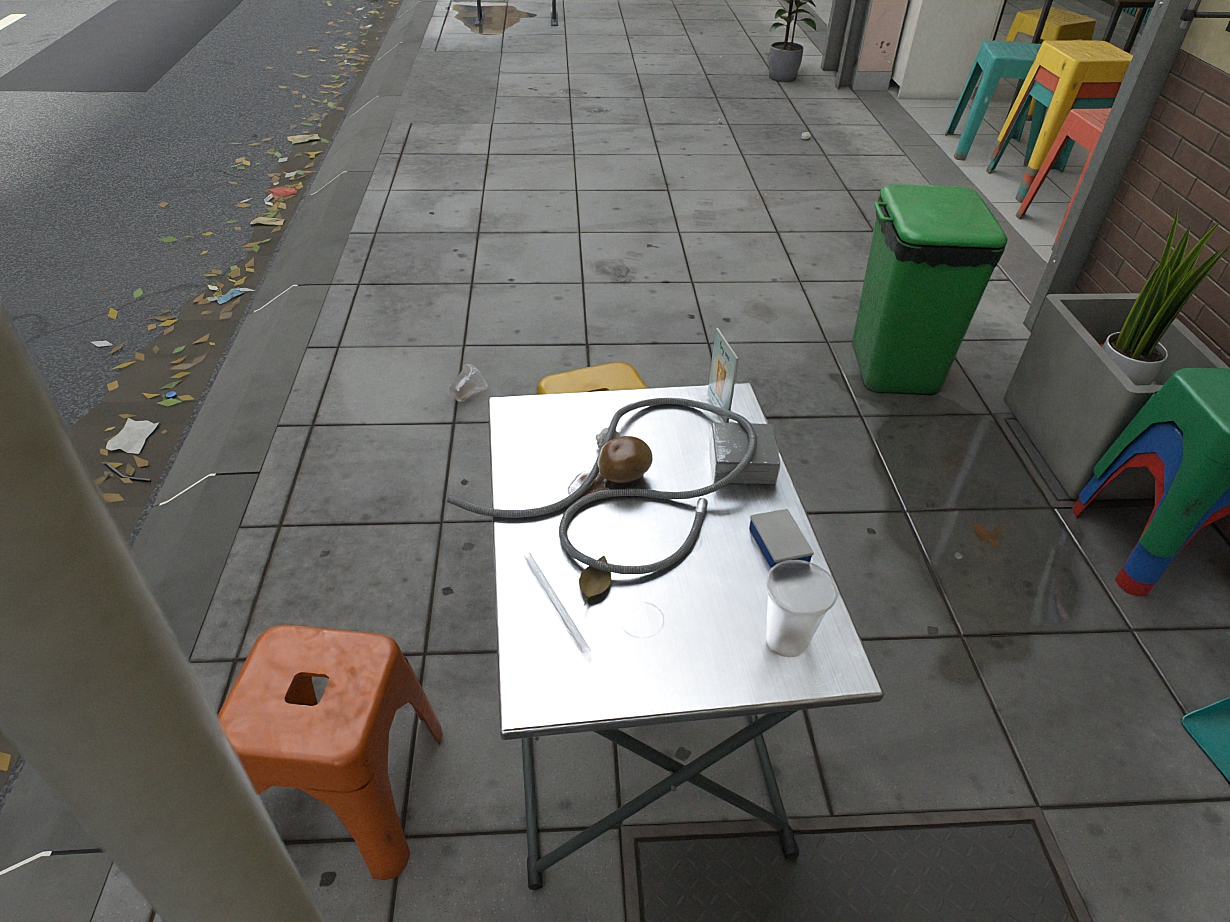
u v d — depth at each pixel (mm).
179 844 195
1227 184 2116
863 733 1701
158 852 193
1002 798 1606
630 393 1624
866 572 2026
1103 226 2597
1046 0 4010
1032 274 3166
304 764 1280
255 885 225
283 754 1282
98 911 1414
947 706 1753
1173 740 1707
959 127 4325
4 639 140
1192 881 1497
